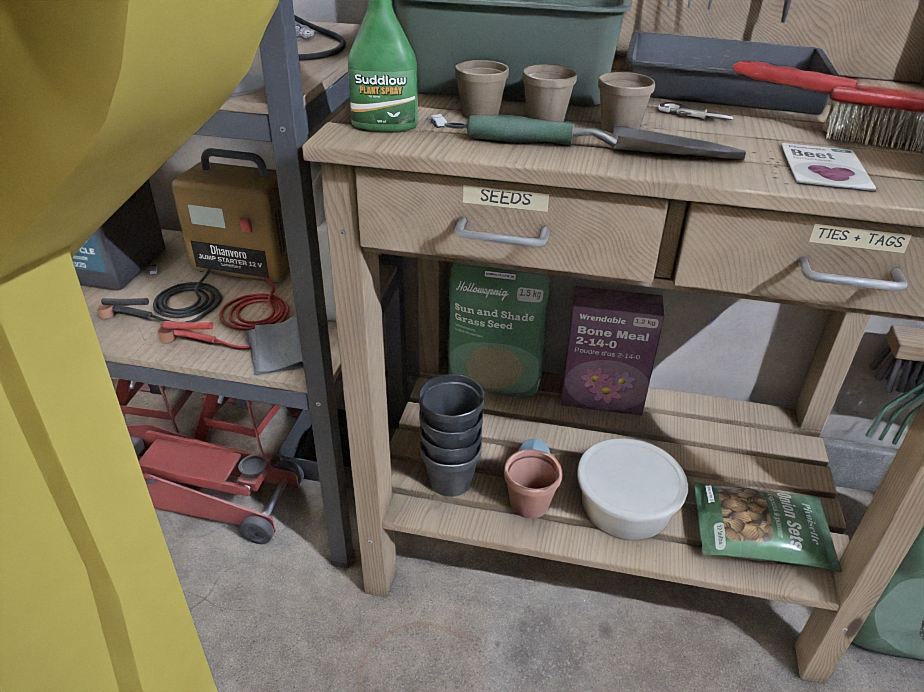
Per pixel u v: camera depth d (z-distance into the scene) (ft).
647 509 3.896
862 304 2.670
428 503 4.218
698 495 4.161
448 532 4.049
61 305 1.027
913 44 3.507
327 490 4.273
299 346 4.004
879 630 4.055
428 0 2.953
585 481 4.047
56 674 1.339
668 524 4.119
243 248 4.511
